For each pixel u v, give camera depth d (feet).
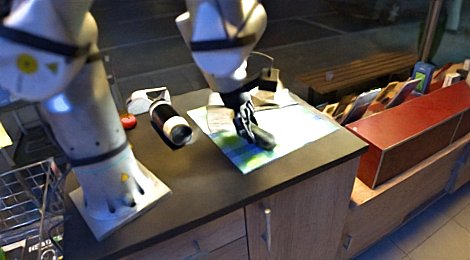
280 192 2.355
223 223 2.179
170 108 2.774
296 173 2.275
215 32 1.461
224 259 2.437
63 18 1.077
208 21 1.437
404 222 4.862
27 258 2.757
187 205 2.012
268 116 3.016
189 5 1.465
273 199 2.354
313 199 2.683
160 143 2.667
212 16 1.427
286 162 2.393
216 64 1.583
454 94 4.078
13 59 1.031
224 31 1.428
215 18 1.432
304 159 2.423
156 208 1.990
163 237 1.835
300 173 2.274
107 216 1.837
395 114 3.600
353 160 2.699
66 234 1.779
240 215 2.236
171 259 2.085
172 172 2.315
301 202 2.601
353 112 3.697
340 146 2.569
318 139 2.669
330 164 2.408
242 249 2.499
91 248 1.697
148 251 1.921
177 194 2.105
